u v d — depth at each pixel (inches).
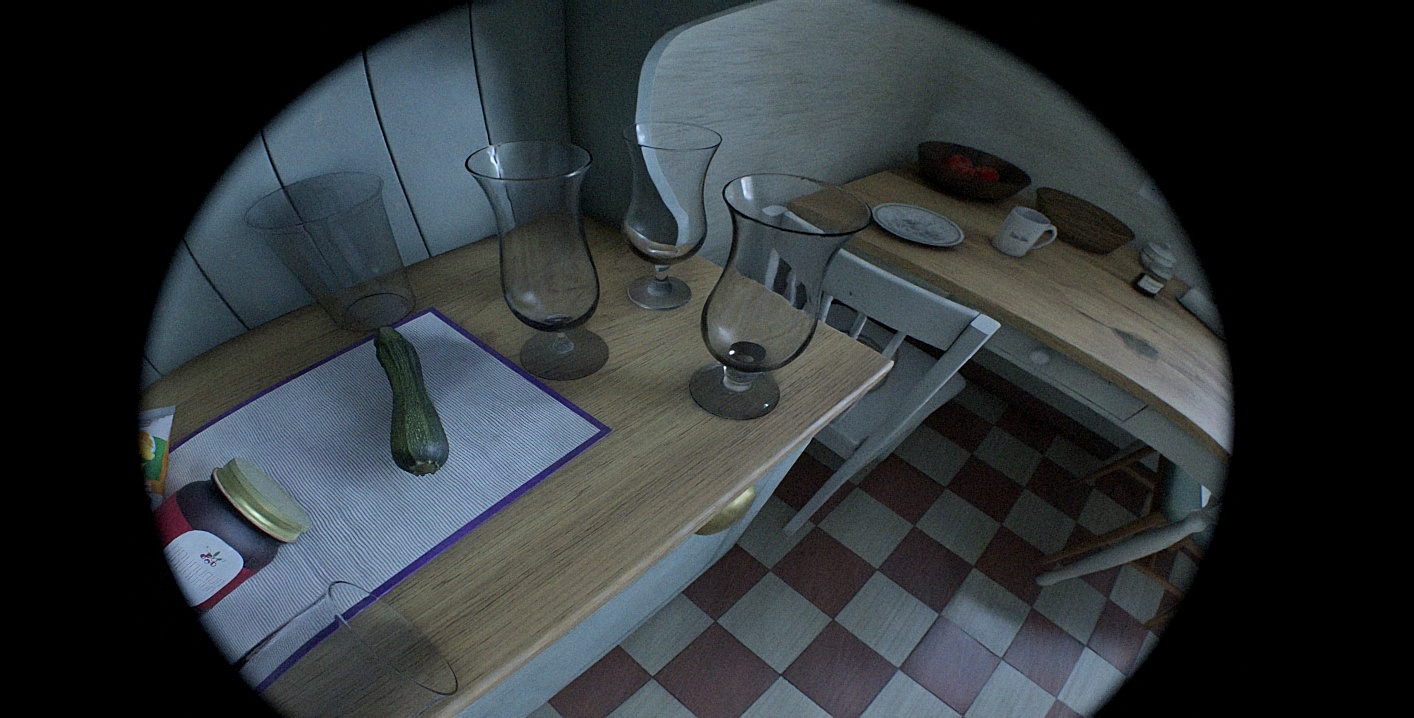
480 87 16.06
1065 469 57.41
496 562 11.92
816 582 45.53
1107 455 57.68
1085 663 40.85
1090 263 37.06
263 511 9.61
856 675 39.89
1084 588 46.52
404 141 15.74
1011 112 41.34
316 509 12.17
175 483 11.99
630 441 14.77
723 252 39.63
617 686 37.95
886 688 39.22
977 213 40.55
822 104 33.08
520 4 14.04
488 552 12.07
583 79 17.60
